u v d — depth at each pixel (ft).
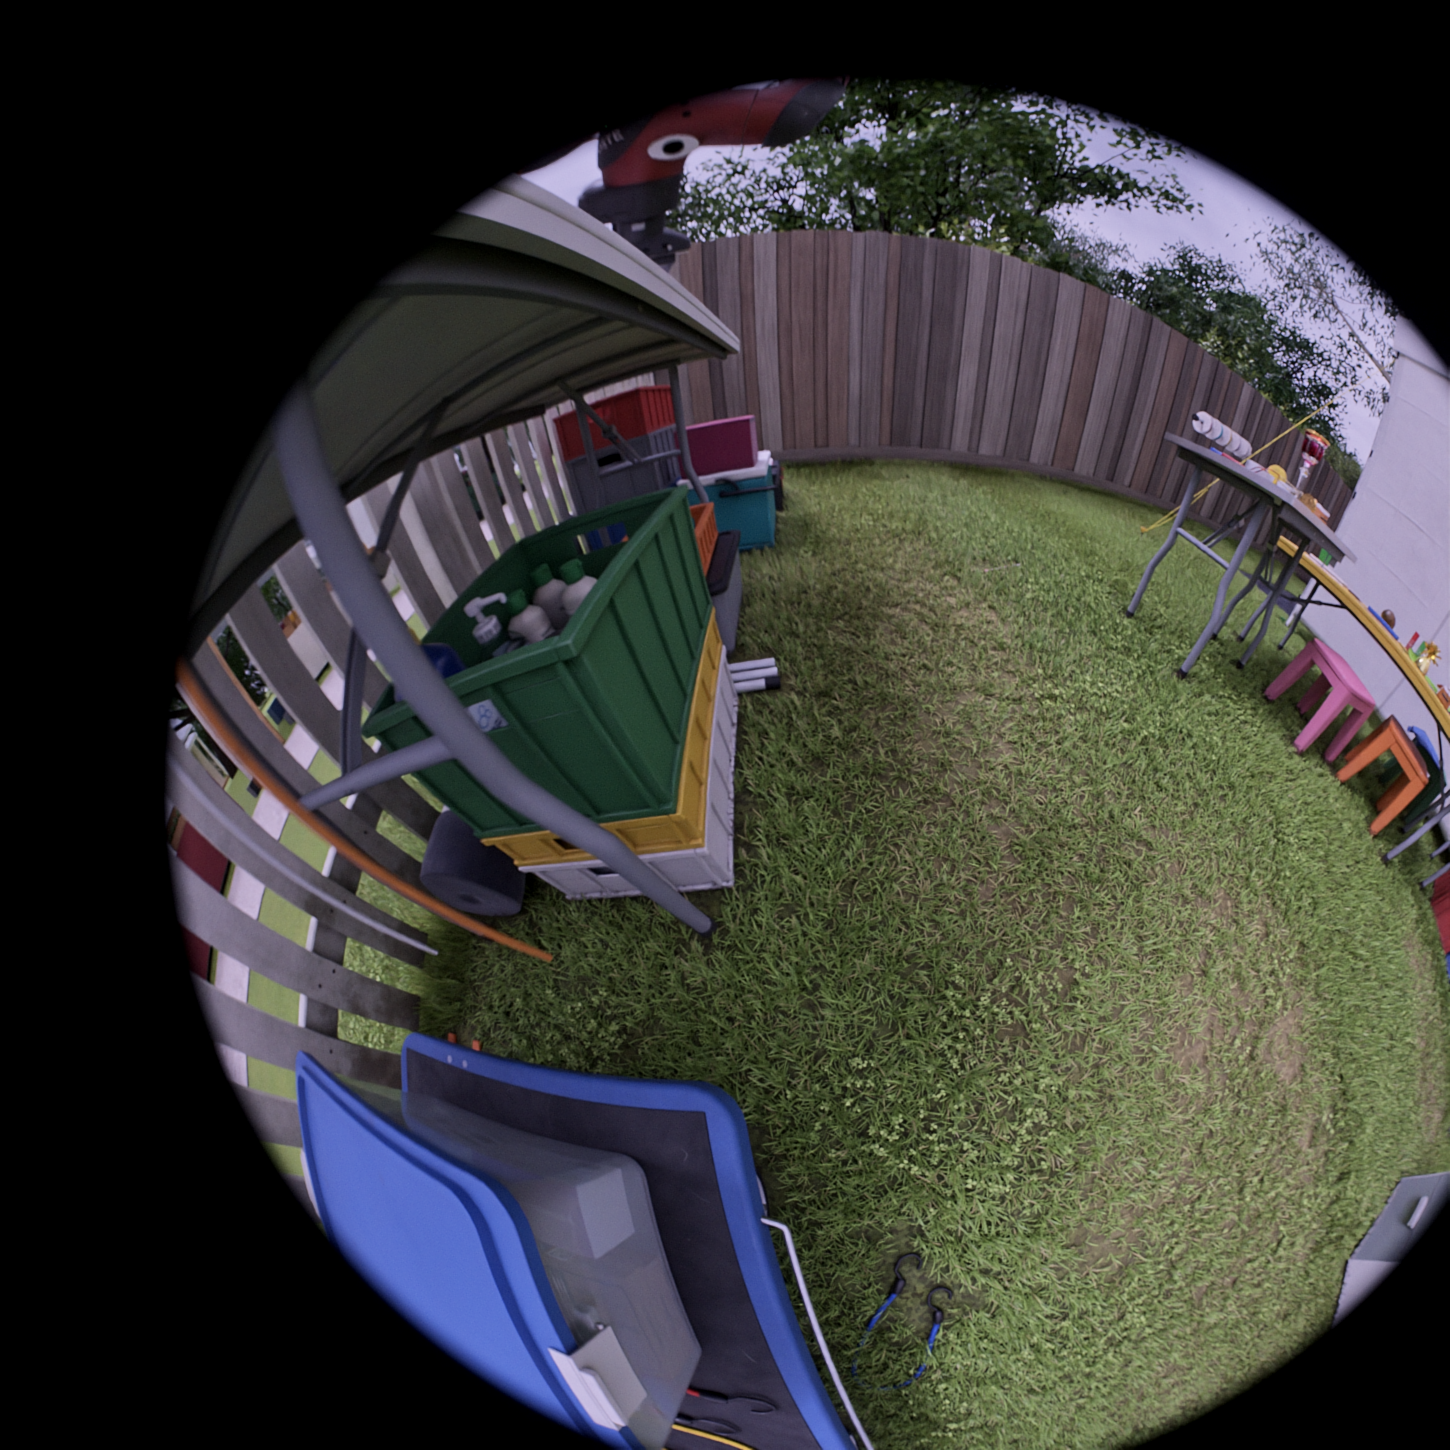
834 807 2.069
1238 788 2.204
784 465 6.452
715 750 1.837
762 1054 1.314
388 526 0.390
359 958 1.026
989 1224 0.929
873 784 2.159
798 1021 1.469
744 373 4.682
